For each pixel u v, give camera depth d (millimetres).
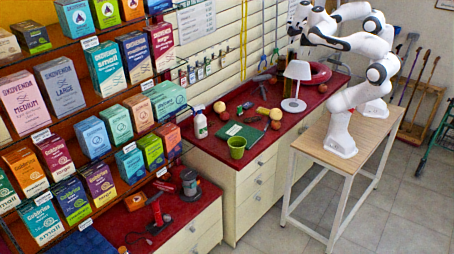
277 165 2535
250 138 2242
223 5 2176
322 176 3027
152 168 1918
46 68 1262
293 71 2327
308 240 2641
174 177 2340
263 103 2612
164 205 2145
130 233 1984
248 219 2530
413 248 2567
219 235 2501
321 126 2385
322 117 2471
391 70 1697
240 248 2598
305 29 2004
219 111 2477
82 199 1628
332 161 2099
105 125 1618
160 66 1663
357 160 2101
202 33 2128
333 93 2760
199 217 2176
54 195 1520
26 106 1255
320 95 2687
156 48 1600
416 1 3121
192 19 2019
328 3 3250
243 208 2385
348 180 2055
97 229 2011
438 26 3096
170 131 1922
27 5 1343
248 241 2646
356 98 1892
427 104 3483
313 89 2762
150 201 1856
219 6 2152
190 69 2183
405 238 2637
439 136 3044
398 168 3249
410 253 2535
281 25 2779
